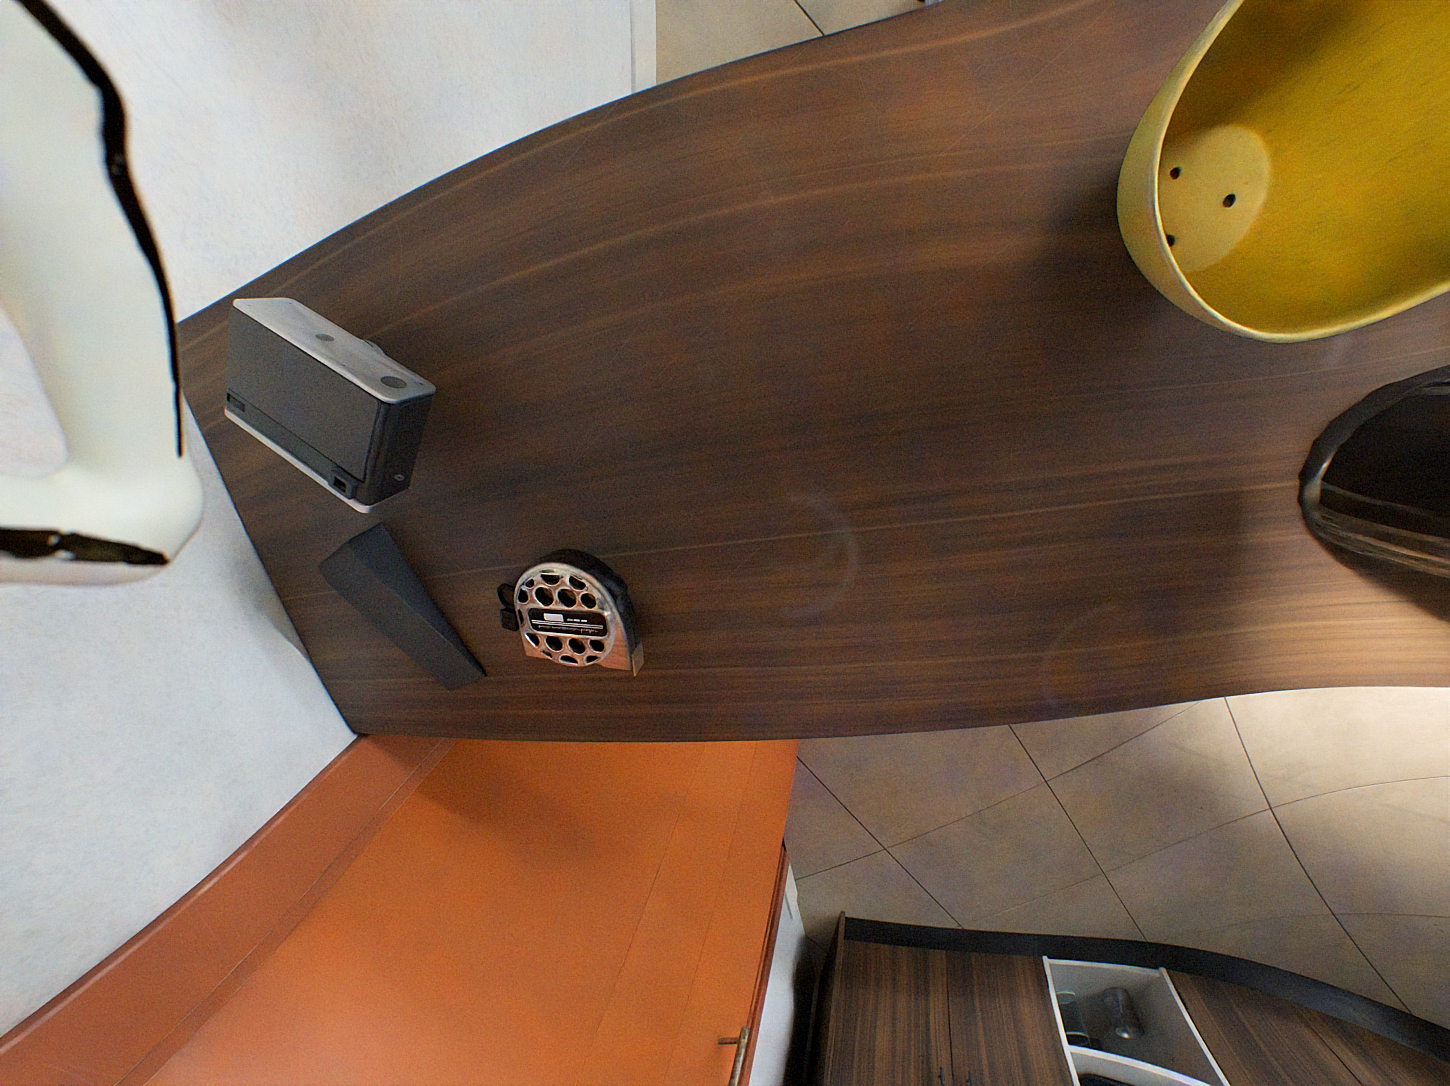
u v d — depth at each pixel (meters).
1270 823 1.432
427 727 0.395
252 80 0.333
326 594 0.361
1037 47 0.162
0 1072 0.232
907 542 0.257
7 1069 0.234
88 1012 0.248
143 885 0.273
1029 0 0.157
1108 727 1.419
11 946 0.239
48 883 0.247
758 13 0.906
